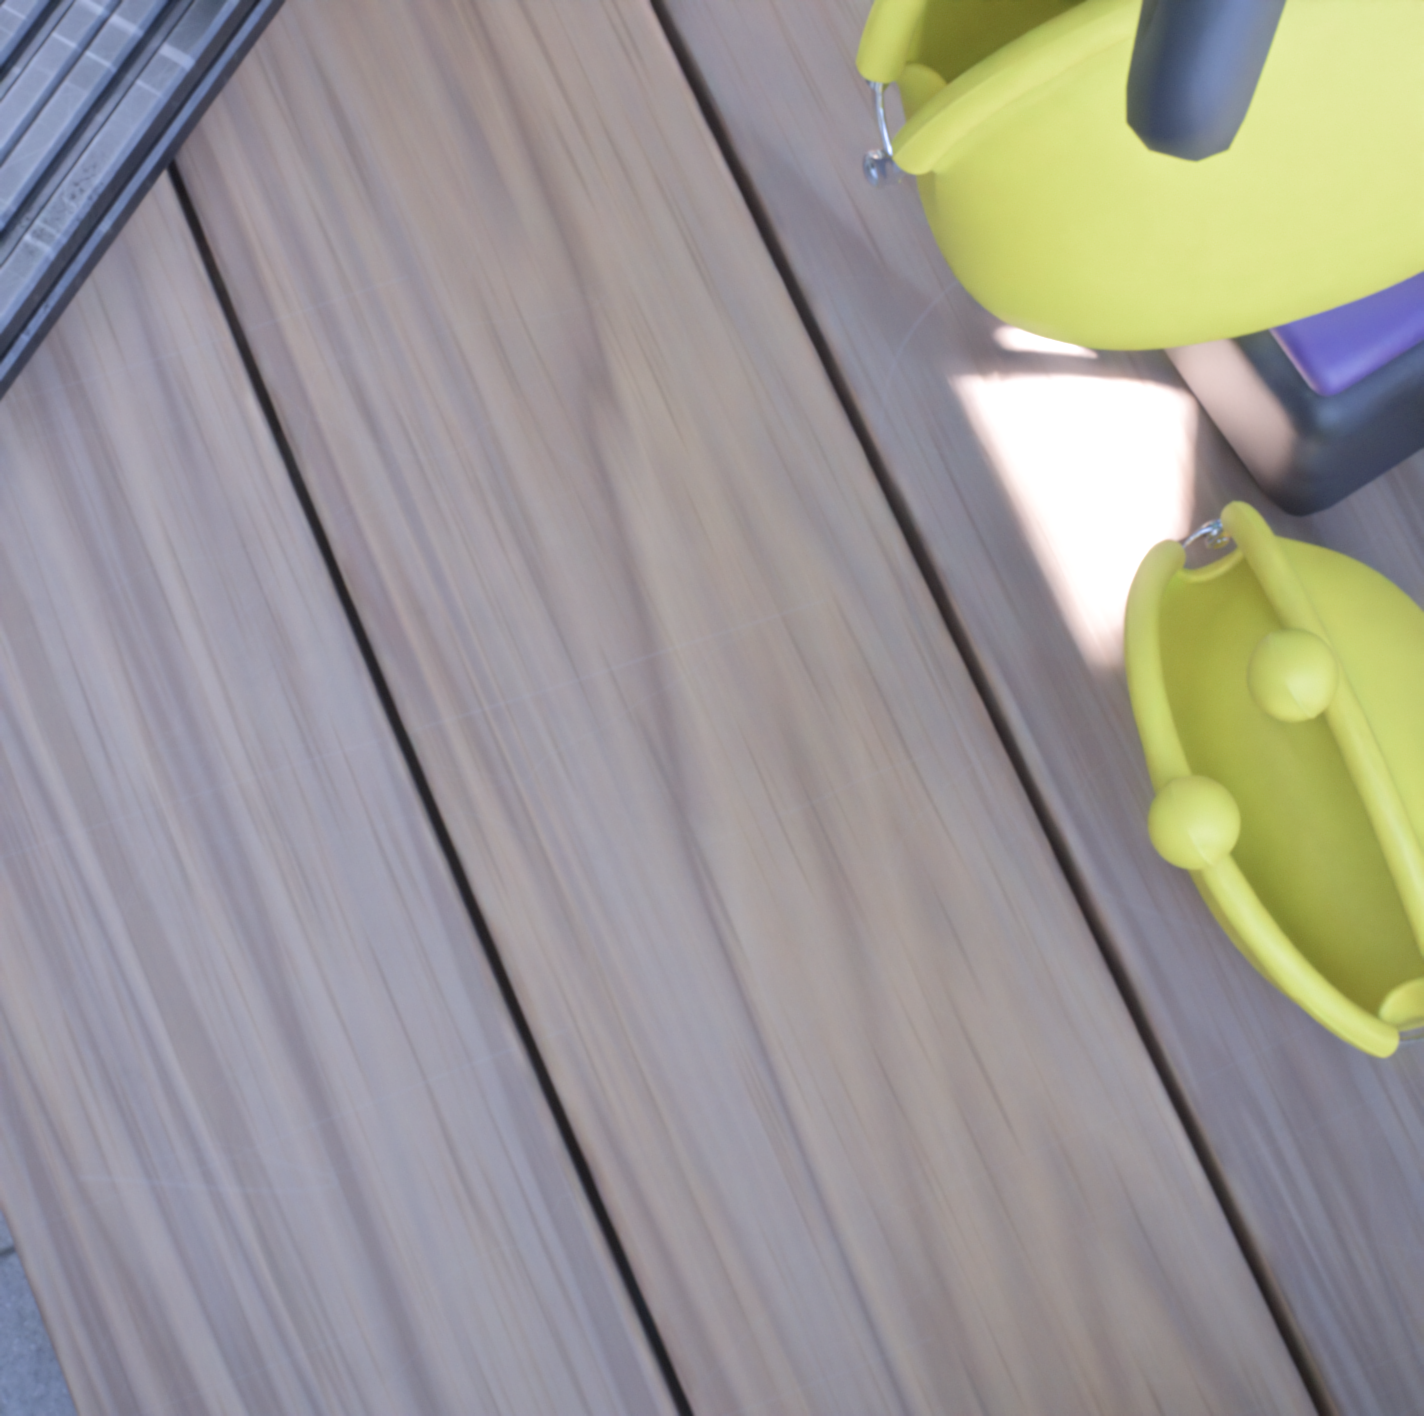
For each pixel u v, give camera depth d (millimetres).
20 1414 1348
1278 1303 569
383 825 606
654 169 649
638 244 643
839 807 602
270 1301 576
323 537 725
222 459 633
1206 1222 571
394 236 647
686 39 659
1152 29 206
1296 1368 578
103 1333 576
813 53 655
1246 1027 583
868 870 597
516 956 596
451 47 661
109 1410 571
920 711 607
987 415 627
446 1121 586
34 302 630
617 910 598
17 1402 1350
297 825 607
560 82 656
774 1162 580
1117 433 624
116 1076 592
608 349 636
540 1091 588
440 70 659
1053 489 621
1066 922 592
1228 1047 582
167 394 638
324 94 659
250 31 657
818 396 630
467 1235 578
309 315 642
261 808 608
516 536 624
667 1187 579
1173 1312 566
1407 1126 575
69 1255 581
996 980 589
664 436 629
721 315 637
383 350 639
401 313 641
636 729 609
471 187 650
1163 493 619
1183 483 619
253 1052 592
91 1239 582
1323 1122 576
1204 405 615
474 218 647
